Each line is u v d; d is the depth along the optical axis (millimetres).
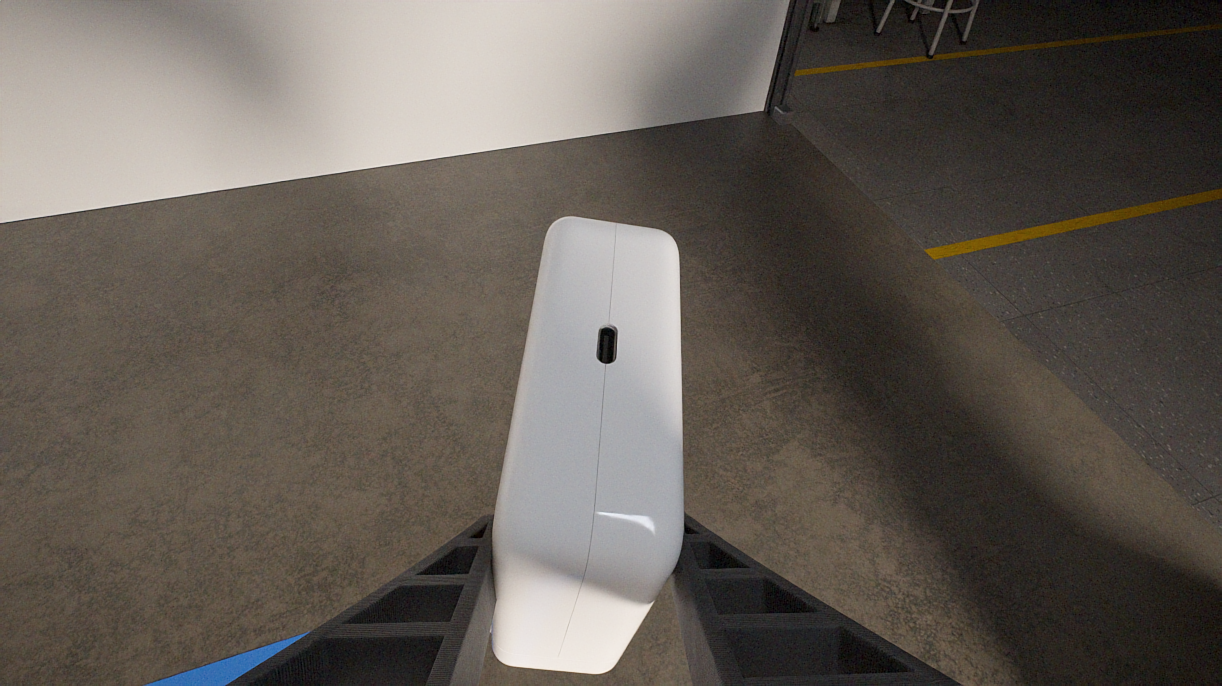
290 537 419
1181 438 1608
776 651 84
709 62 763
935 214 2208
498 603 109
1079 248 2121
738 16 734
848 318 587
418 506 439
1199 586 430
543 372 105
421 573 99
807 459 482
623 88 747
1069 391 541
